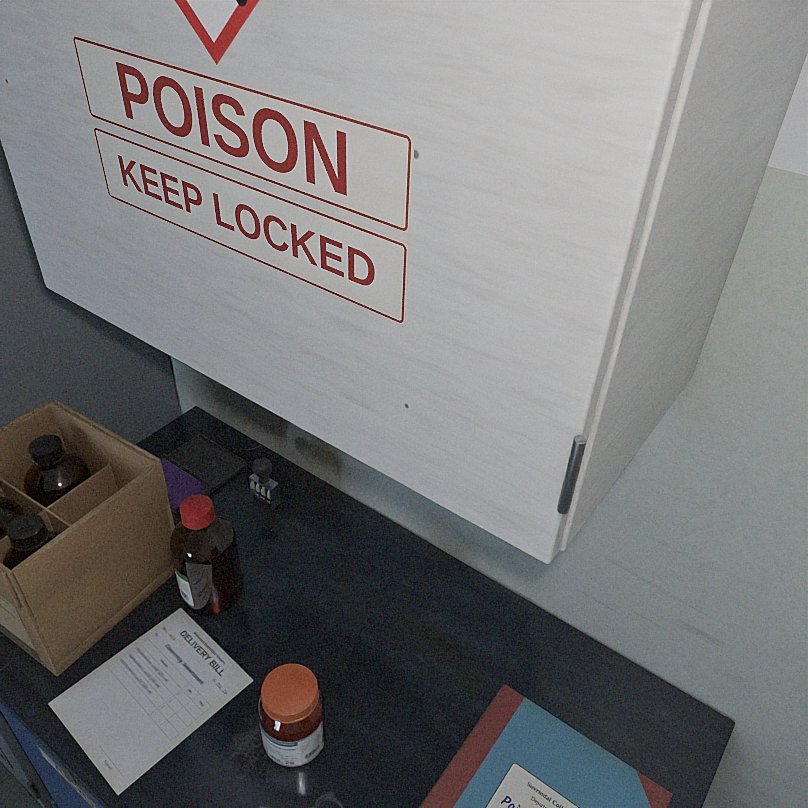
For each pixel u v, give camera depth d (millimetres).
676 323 518
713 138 394
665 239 398
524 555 958
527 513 492
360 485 1106
